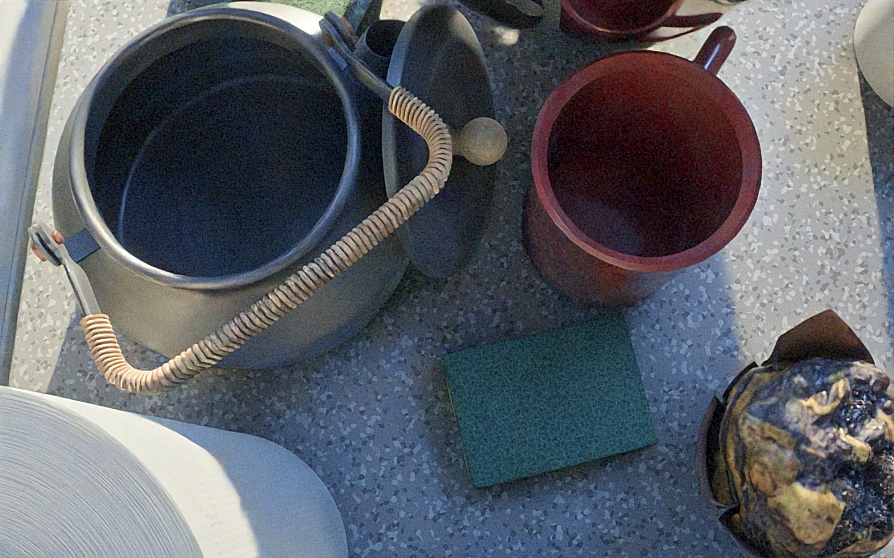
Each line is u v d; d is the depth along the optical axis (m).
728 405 0.354
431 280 0.421
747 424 0.342
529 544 0.397
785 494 0.331
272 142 0.435
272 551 0.237
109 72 0.338
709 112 0.347
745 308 0.414
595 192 0.421
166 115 0.437
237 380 0.415
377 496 0.403
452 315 0.418
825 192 0.423
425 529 0.400
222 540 0.196
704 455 0.355
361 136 0.331
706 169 0.373
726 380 0.408
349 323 0.356
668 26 0.327
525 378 0.387
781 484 0.331
